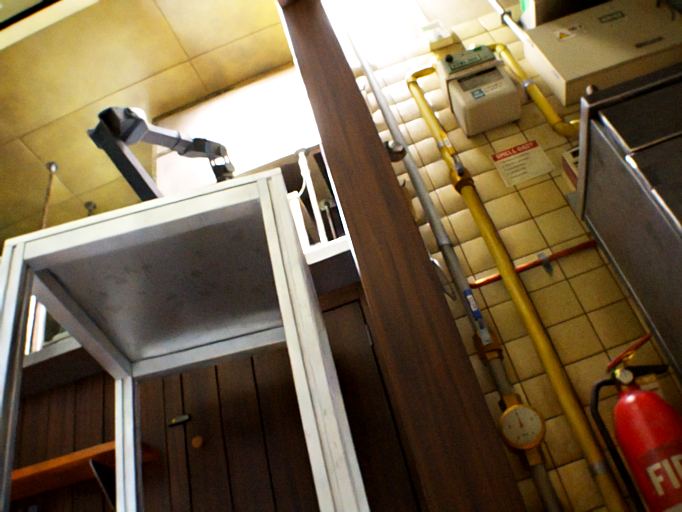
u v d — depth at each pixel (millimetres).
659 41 1533
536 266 1352
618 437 996
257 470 1249
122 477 1092
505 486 901
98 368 1516
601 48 1580
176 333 1204
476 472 927
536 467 1054
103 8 2184
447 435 976
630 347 1082
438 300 1130
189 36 2374
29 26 2138
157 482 1297
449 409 1001
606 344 1211
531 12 1727
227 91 2590
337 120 1510
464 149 1639
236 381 1393
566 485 1077
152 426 1386
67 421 1465
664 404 973
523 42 1833
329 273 1407
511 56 1718
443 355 1062
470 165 1600
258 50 2504
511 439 1075
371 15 2159
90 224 909
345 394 1297
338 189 1370
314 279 1413
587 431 1068
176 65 2469
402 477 1156
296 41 1782
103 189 2913
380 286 1186
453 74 1619
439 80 1836
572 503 1056
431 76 1857
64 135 2602
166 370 1240
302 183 3142
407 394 1039
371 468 1185
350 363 1337
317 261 1361
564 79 1550
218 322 1206
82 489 1337
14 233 2995
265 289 1151
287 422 1295
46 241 899
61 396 1518
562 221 1415
